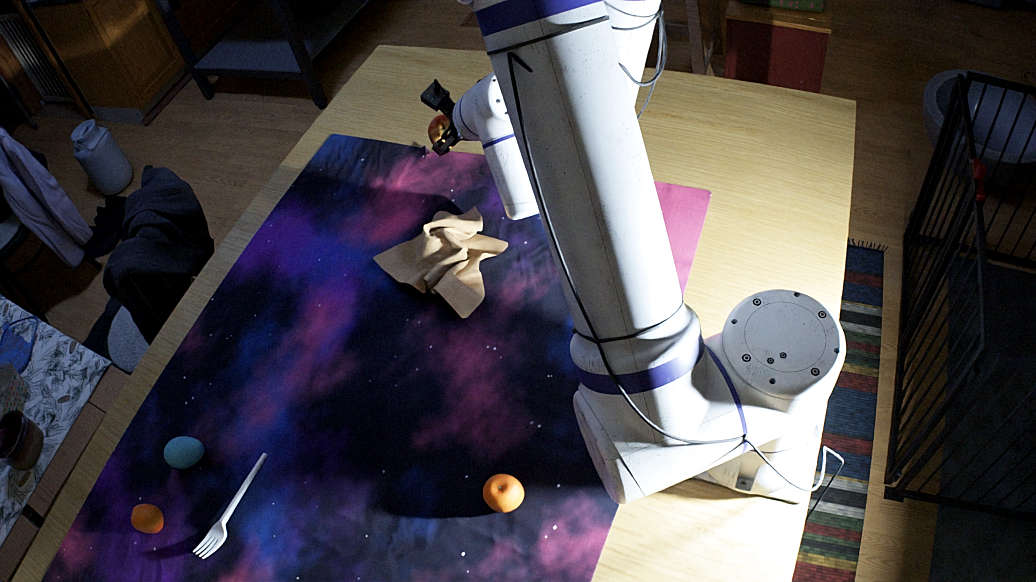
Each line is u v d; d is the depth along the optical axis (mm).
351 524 1051
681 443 786
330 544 1034
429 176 1517
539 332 1223
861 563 1630
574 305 768
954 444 1769
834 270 1205
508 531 1011
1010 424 1761
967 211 1456
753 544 938
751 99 1524
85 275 2804
